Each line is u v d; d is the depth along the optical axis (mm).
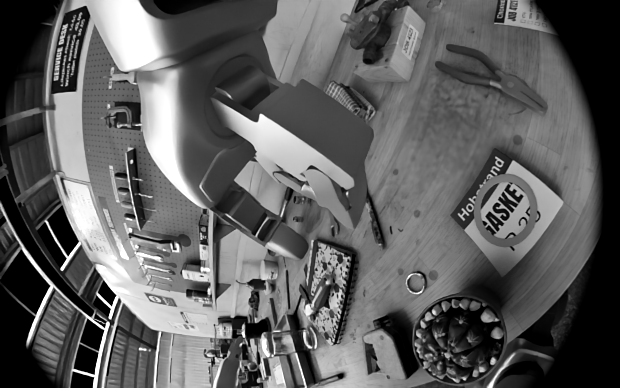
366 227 285
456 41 110
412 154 212
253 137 56
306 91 51
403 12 142
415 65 193
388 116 261
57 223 1474
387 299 205
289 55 459
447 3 89
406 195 216
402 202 222
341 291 289
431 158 181
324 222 424
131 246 682
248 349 1474
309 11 372
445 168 160
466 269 114
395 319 179
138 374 2891
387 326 170
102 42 187
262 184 729
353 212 72
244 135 58
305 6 371
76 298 353
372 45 198
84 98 263
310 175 58
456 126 143
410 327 152
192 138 51
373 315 218
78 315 1512
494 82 77
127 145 448
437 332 67
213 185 77
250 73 51
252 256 960
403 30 157
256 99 57
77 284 1963
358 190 68
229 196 117
